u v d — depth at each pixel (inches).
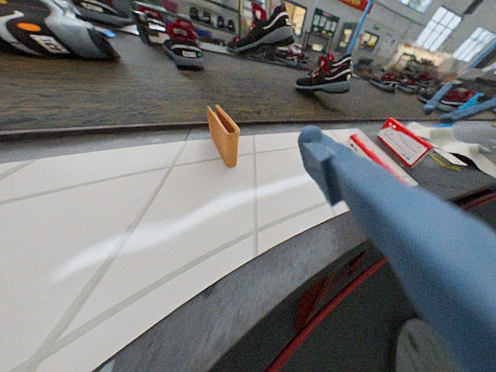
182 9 144.30
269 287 6.29
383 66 296.64
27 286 5.92
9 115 10.76
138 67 19.41
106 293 5.79
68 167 8.56
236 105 17.03
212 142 11.34
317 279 7.85
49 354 5.21
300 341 7.83
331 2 190.38
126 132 10.78
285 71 38.83
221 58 33.33
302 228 7.96
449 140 24.49
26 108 11.34
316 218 8.54
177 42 20.57
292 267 6.82
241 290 6.10
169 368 5.13
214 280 6.12
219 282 6.14
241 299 5.97
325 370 21.78
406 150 15.66
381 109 30.73
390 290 28.54
